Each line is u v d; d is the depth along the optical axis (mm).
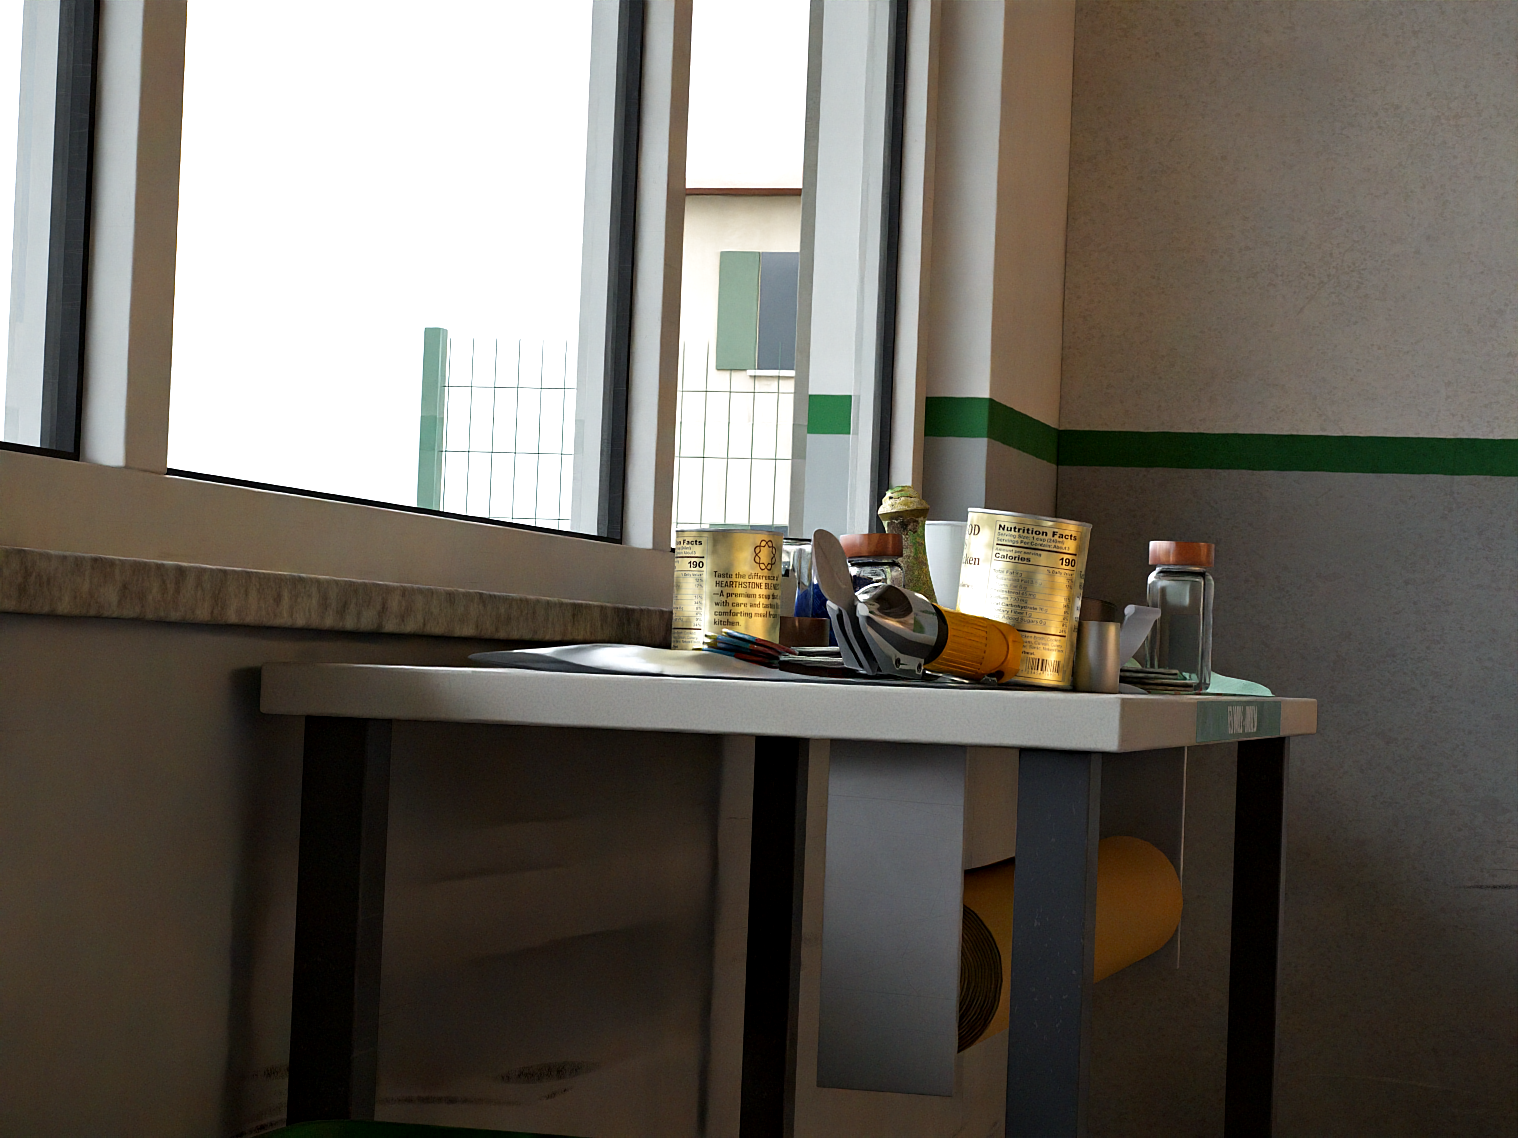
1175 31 4577
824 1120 3392
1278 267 4529
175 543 2043
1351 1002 4467
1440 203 4478
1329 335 4508
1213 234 4553
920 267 4081
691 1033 2903
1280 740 2807
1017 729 1810
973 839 4104
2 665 1665
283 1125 2031
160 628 1840
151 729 1833
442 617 2154
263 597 1875
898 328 4085
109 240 1980
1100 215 4594
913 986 1897
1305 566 4504
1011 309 4235
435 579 2482
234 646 1937
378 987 1956
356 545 2328
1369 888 4467
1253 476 4527
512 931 2432
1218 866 4518
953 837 1894
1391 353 4487
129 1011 1818
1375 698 4474
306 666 1917
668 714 1860
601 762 2626
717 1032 2985
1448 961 4437
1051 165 4478
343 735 1930
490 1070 2395
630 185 3031
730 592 2478
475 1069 2364
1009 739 1811
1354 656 4483
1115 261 4586
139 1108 1835
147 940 1837
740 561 2480
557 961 2536
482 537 2579
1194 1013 4519
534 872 2476
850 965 1906
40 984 1716
